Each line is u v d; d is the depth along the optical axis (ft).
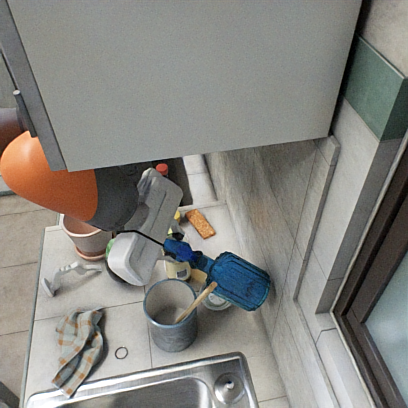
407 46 1.098
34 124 1.294
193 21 1.150
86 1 1.058
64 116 1.287
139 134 1.393
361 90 1.343
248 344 3.120
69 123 1.309
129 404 3.044
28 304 6.411
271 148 2.339
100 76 1.214
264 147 2.479
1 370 5.678
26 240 7.338
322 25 1.237
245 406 2.798
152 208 2.304
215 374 2.955
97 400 2.894
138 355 3.071
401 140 1.297
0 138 1.982
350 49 1.373
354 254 1.736
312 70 1.345
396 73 1.147
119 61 1.192
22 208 7.910
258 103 1.398
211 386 2.895
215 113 1.393
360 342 1.895
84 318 3.104
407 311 6.229
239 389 2.855
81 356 3.001
